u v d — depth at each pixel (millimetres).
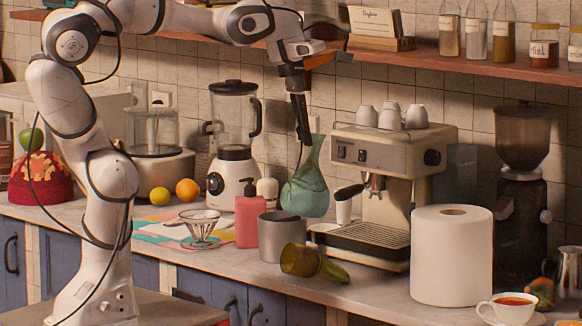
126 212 3131
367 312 3300
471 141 3827
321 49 3238
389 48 3727
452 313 3232
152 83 4711
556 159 3645
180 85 4616
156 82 4697
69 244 4126
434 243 3260
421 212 3336
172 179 4374
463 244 3251
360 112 3680
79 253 4098
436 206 3395
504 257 3521
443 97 3875
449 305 3270
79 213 4173
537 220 3499
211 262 3658
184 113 4618
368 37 3773
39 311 3315
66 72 3130
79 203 4297
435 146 3563
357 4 4051
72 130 3140
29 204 4260
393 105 3740
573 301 3321
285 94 4291
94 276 3212
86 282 3205
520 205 3486
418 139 3538
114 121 4656
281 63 3253
